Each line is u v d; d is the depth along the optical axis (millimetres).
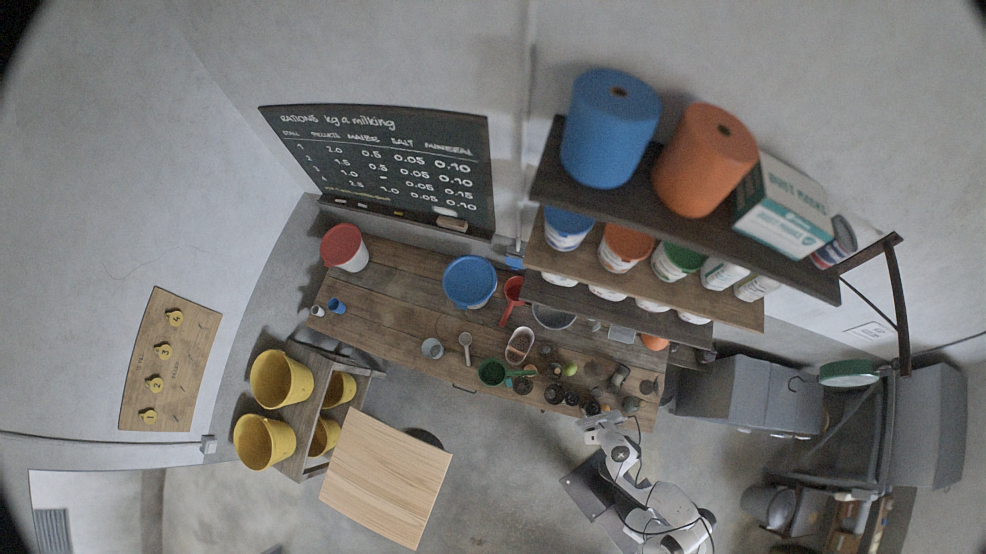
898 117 230
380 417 2112
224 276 994
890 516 766
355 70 613
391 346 1456
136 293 578
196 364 875
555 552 1766
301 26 480
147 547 1128
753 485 1844
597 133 434
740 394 1437
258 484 1844
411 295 1544
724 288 815
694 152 412
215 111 710
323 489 1279
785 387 1431
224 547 1548
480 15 441
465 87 621
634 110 402
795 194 423
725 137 394
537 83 566
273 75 637
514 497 1926
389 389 2186
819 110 344
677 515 726
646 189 555
